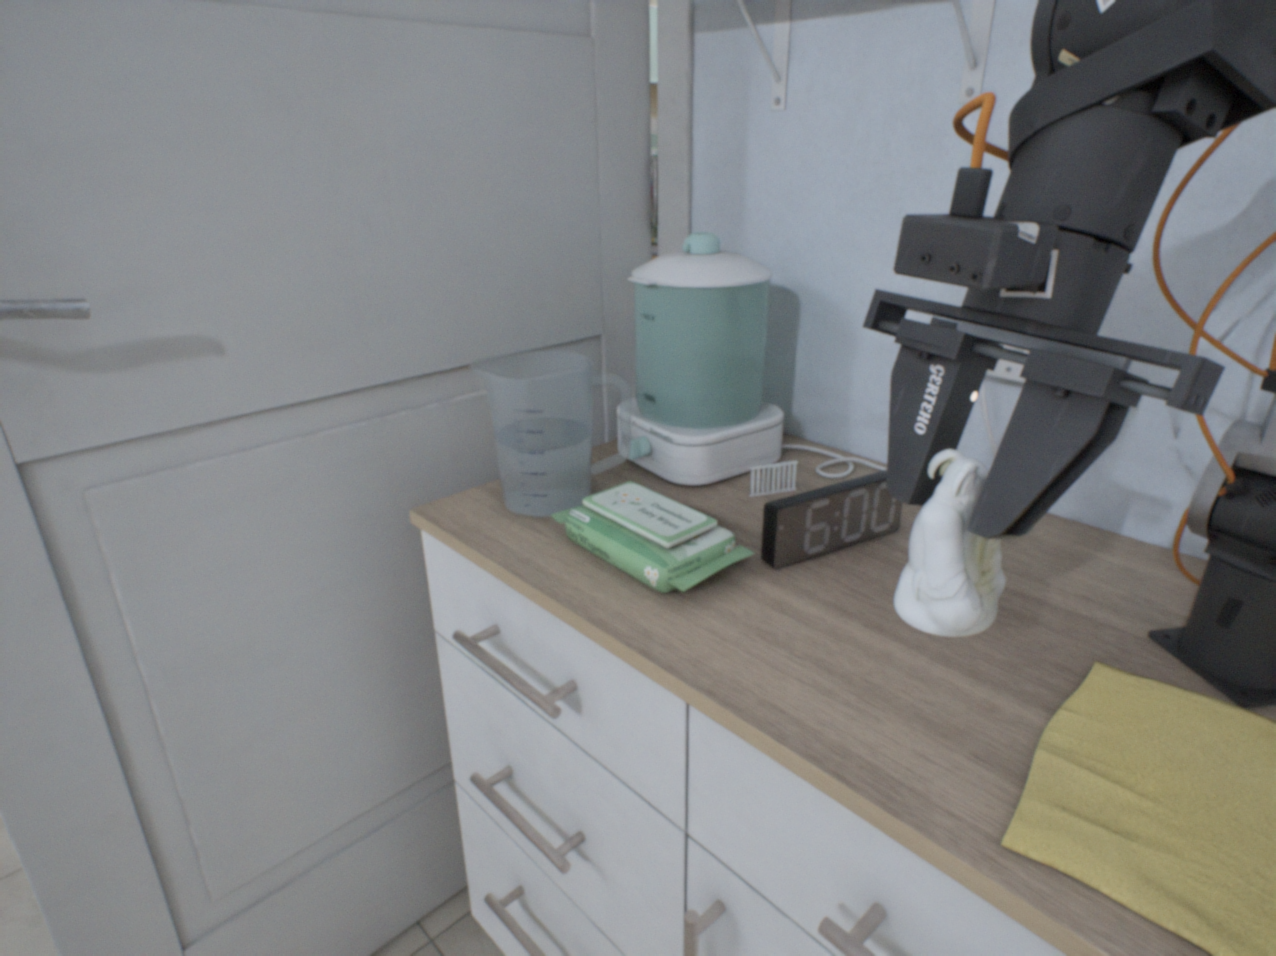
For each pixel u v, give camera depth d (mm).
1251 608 572
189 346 799
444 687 987
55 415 740
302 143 818
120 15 694
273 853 1035
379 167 877
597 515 781
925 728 557
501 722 893
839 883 555
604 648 673
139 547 821
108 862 892
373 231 892
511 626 809
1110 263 330
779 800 577
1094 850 457
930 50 829
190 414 817
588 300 1132
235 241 800
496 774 897
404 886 1208
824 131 939
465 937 1231
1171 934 419
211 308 802
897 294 396
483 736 941
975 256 294
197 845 960
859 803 505
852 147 919
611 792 755
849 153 924
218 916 1013
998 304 342
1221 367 312
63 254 712
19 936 1256
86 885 883
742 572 753
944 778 515
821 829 553
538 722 826
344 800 1088
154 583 841
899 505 813
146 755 892
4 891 1329
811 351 1039
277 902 1059
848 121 914
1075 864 449
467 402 1042
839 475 950
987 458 906
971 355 372
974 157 306
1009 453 350
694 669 619
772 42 957
